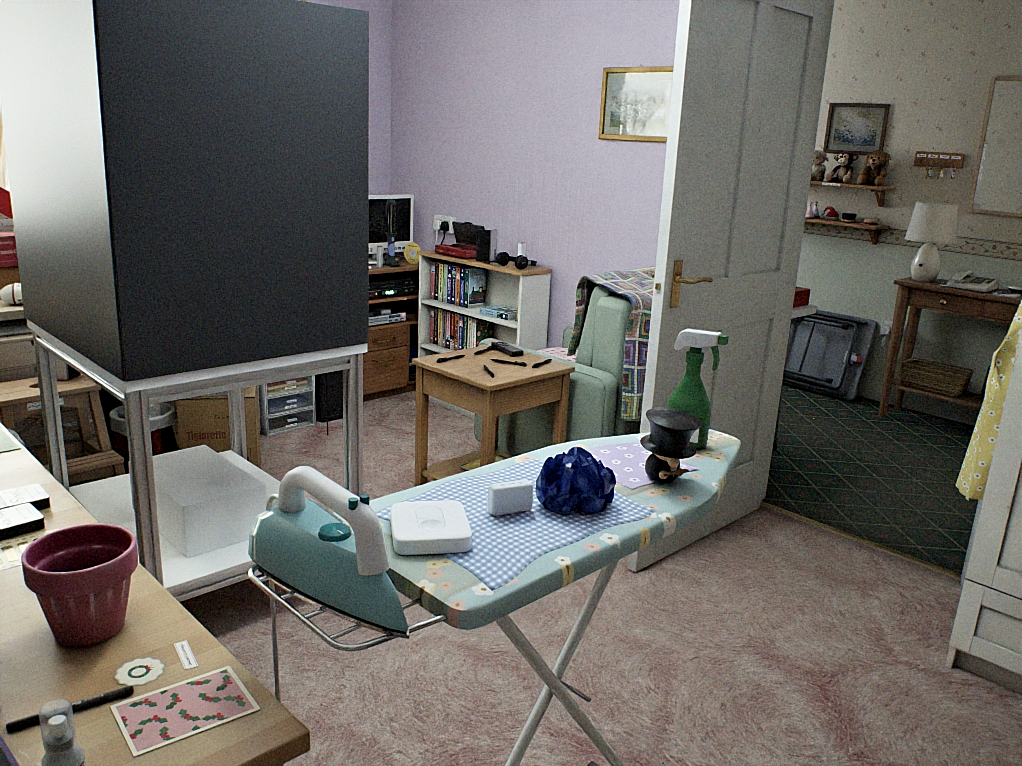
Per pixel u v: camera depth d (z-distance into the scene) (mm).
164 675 1060
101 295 2009
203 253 2055
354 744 2015
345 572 1002
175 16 1874
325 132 2206
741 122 2704
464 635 2482
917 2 4495
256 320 2199
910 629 2615
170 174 1953
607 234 3781
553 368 3056
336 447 3890
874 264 4913
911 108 4615
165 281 2006
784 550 3100
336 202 2280
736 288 2898
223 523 2426
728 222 2789
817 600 2764
